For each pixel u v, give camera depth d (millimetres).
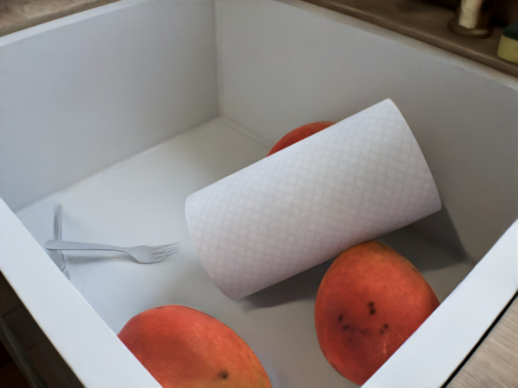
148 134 782
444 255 622
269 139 804
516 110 487
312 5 652
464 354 248
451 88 533
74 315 267
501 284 284
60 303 273
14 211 675
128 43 682
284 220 479
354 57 612
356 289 446
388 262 462
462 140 550
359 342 425
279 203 480
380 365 420
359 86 627
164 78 754
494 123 512
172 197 708
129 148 769
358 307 436
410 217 485
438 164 589
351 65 621
